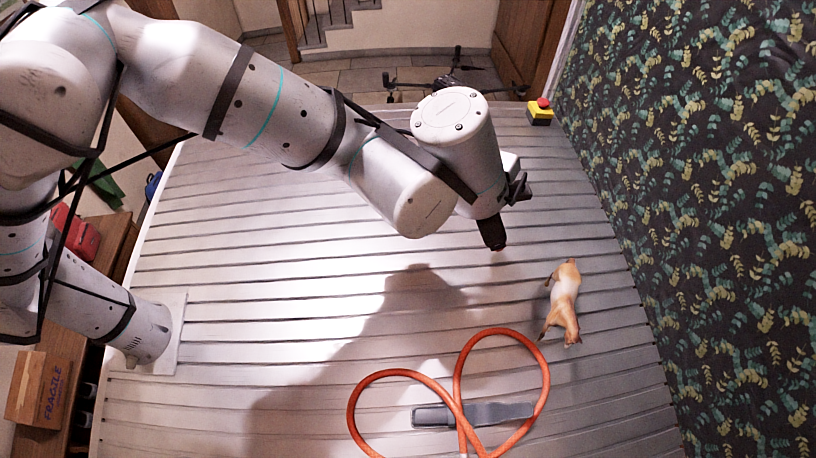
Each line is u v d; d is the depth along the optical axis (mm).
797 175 295
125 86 225
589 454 538
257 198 843
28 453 773
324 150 363
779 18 259
